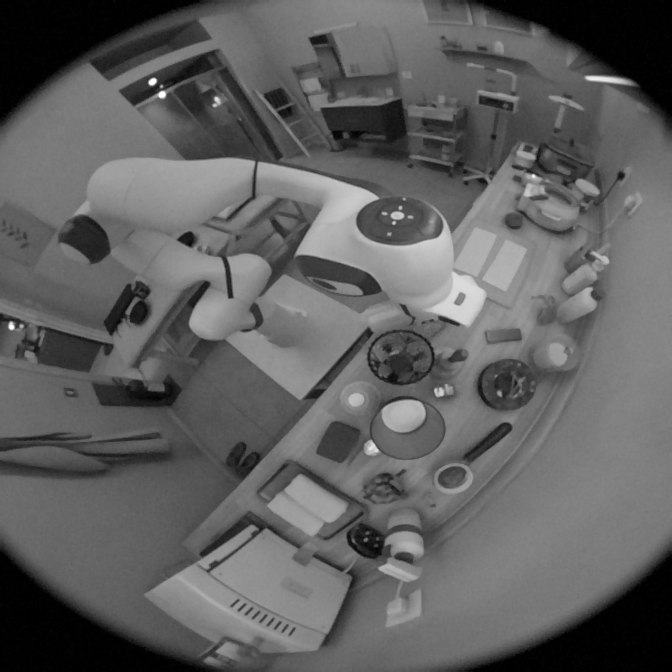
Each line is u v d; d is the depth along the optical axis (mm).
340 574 326
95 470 599
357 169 2038
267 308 596
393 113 1353
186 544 457
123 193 155
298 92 1488
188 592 136
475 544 236
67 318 1435
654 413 119
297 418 1401
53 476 389
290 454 504
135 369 1911
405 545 258
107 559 229
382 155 2058
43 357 1487
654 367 153
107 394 1172
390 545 260
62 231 167
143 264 335
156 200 172
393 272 201
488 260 530
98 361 2183
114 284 1873
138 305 1177
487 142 1319
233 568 243
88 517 360
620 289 311
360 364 534
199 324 451
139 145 1081
